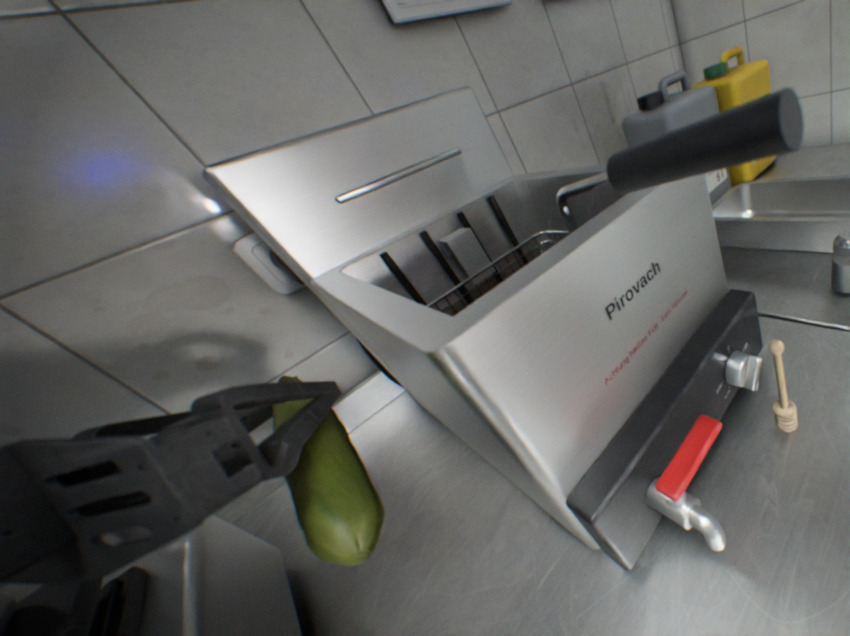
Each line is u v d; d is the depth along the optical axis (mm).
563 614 287
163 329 426
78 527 151
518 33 691
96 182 379
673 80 735
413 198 427
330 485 204
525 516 363
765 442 352
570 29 774
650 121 687
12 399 362
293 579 382
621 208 265
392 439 516
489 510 380
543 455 235
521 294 205
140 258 407
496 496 391
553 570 315
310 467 212
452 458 454
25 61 342
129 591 267
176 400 442
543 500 287
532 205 497
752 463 339
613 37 865
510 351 205
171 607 259
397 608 327
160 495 143
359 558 190
